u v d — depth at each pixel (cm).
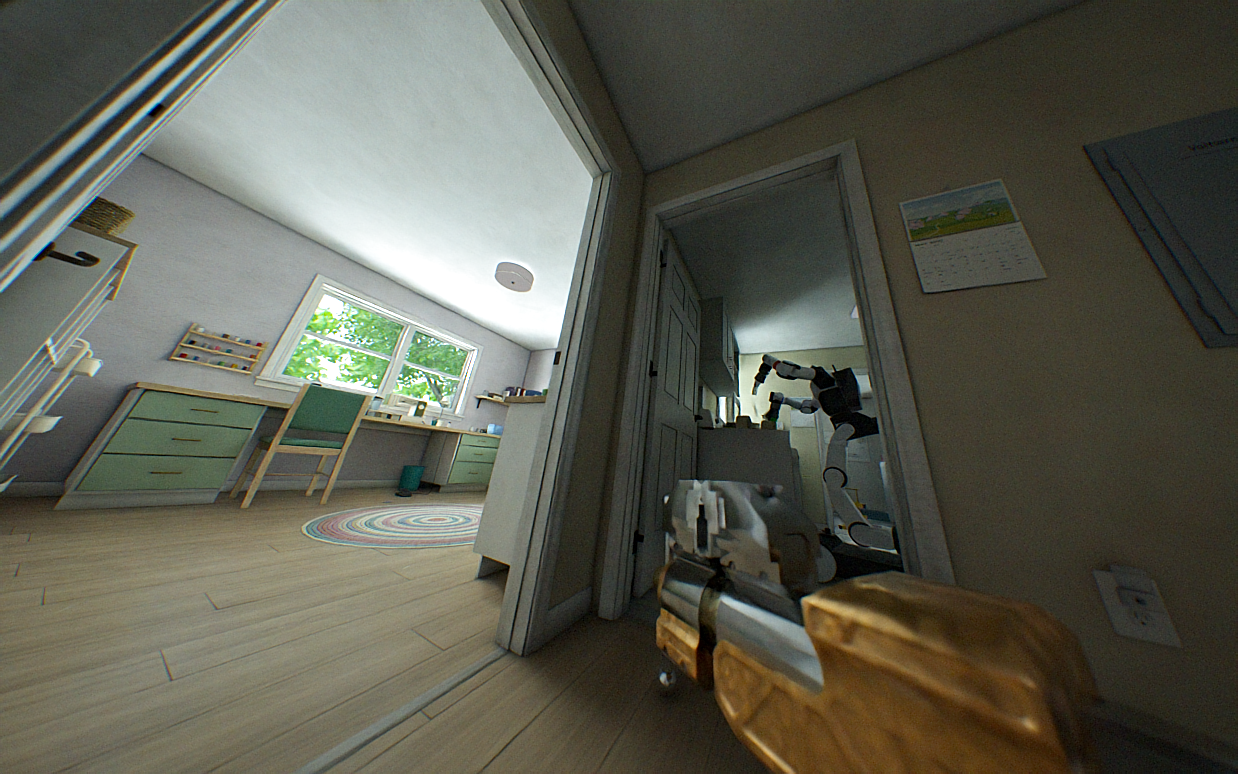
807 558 56.5
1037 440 75.1
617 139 154.8
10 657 64.5
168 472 178.7
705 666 58.4
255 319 253.4
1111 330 76.1
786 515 58.9
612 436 131.7
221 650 72.6
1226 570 58.2
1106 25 101.0
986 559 72.1
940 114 116.1
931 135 114.8
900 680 31.9
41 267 82.7
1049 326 81.4
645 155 176.8
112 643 71.3
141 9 35.6
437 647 81.6
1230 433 63.2
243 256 249.5
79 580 95.4
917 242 103.4
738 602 56.0
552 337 467.7
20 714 53.1
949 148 110.1
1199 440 64.6
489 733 58.6
